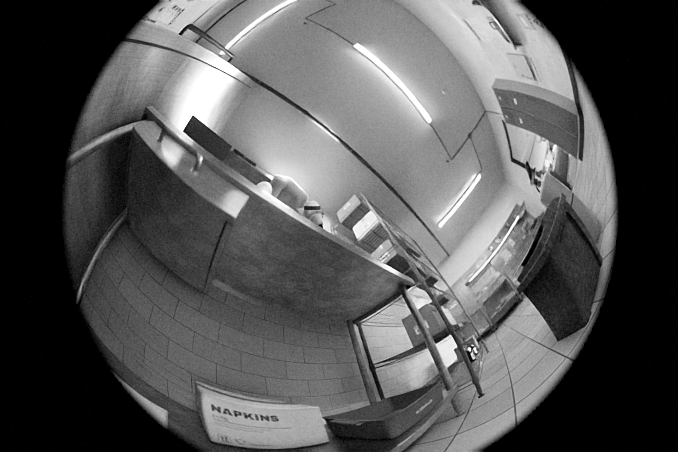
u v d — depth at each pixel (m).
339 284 0.664
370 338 0.916
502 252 2.263
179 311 0.291
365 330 0.965
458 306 2.556
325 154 1.942
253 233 0.473
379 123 1.850
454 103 1.768
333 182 2.139
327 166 2.021
